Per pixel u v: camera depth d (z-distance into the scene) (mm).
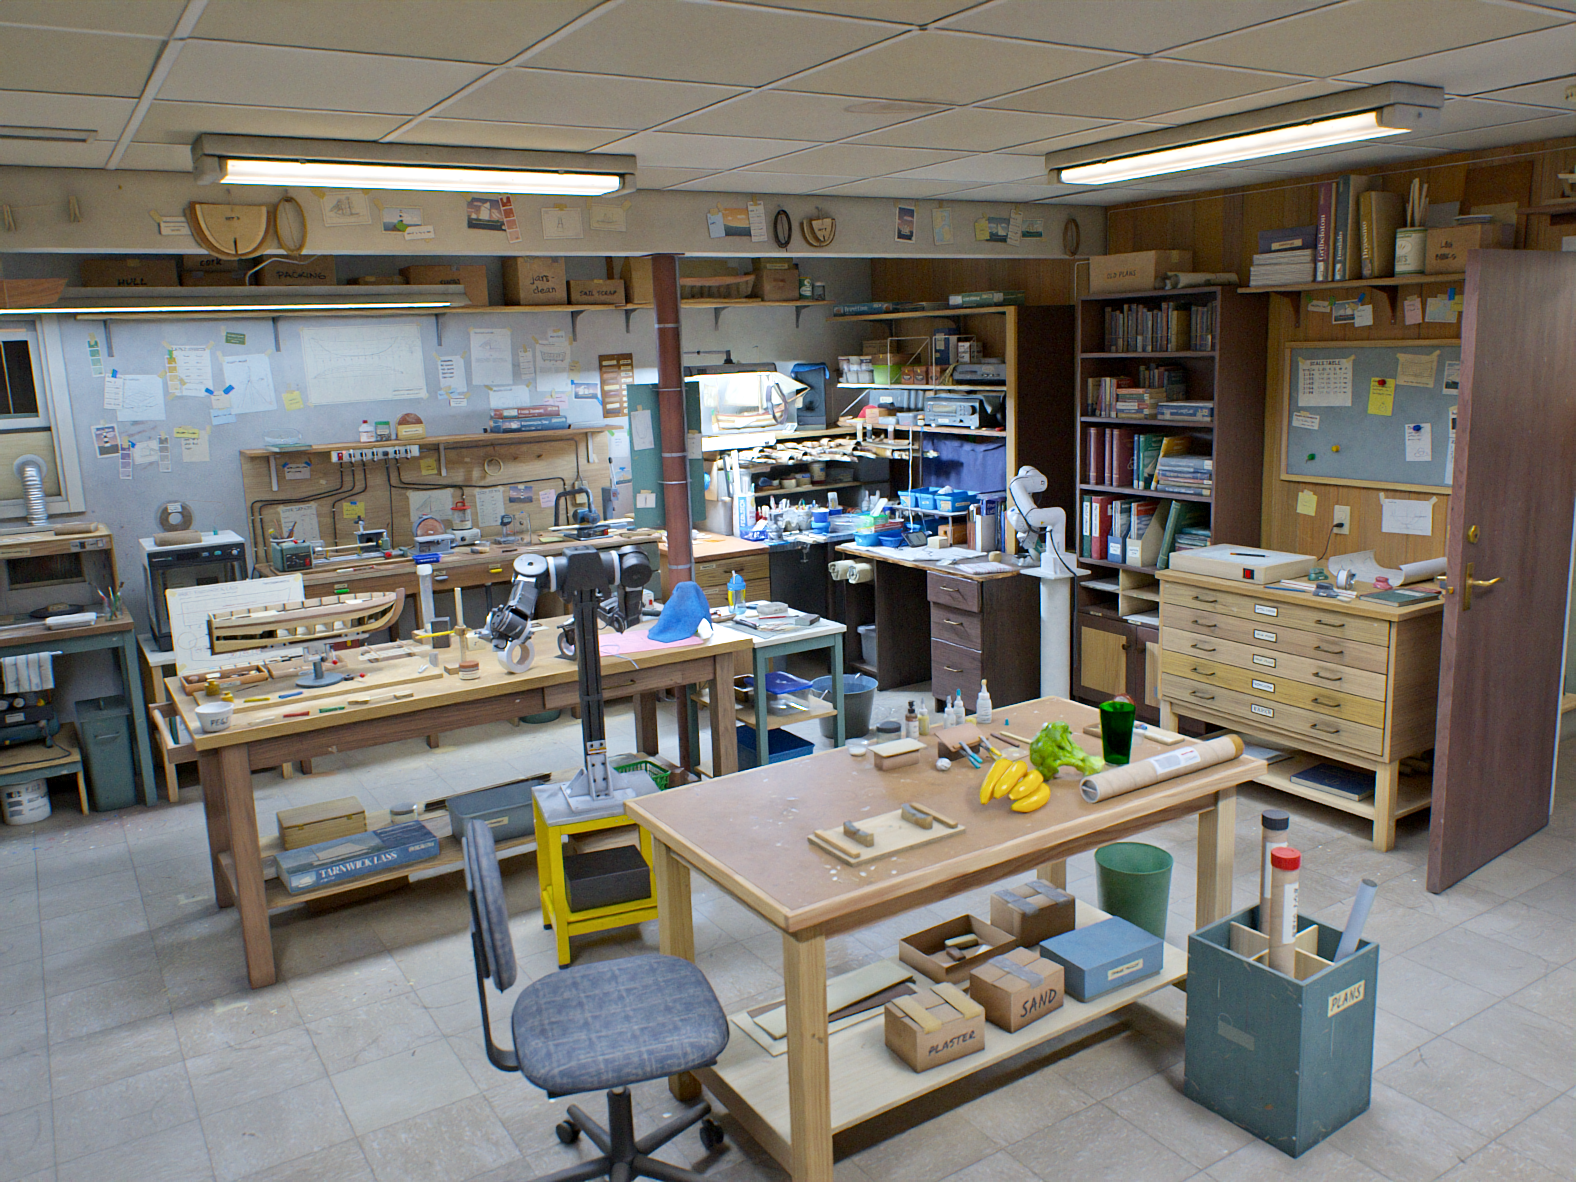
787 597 7482
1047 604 5463
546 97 2866
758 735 4459
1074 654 5941
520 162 3589
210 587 4104
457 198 4226
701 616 4355
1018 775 2804
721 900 4112
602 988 2658
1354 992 2788
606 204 4515
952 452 6824
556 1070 2373
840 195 5034
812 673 6872
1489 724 4036
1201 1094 2931
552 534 6415
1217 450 5111
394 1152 2873
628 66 2580
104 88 2616
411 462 6135
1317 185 4912
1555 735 4405
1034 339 5987
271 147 3234
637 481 4888
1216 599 4741
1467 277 3618
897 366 6855
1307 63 2798
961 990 3136
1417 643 4211
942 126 3463
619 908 3744
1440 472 4627
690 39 2373
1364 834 4452
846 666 6702
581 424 6389
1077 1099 2978
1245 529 5278
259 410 5753
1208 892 3118
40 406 5327
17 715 5026
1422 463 4682
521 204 4347
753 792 2968
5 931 4076
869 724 5782
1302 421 5093
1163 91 3067
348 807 4221
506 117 3093
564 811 3668
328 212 4010
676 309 4787
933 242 5329
